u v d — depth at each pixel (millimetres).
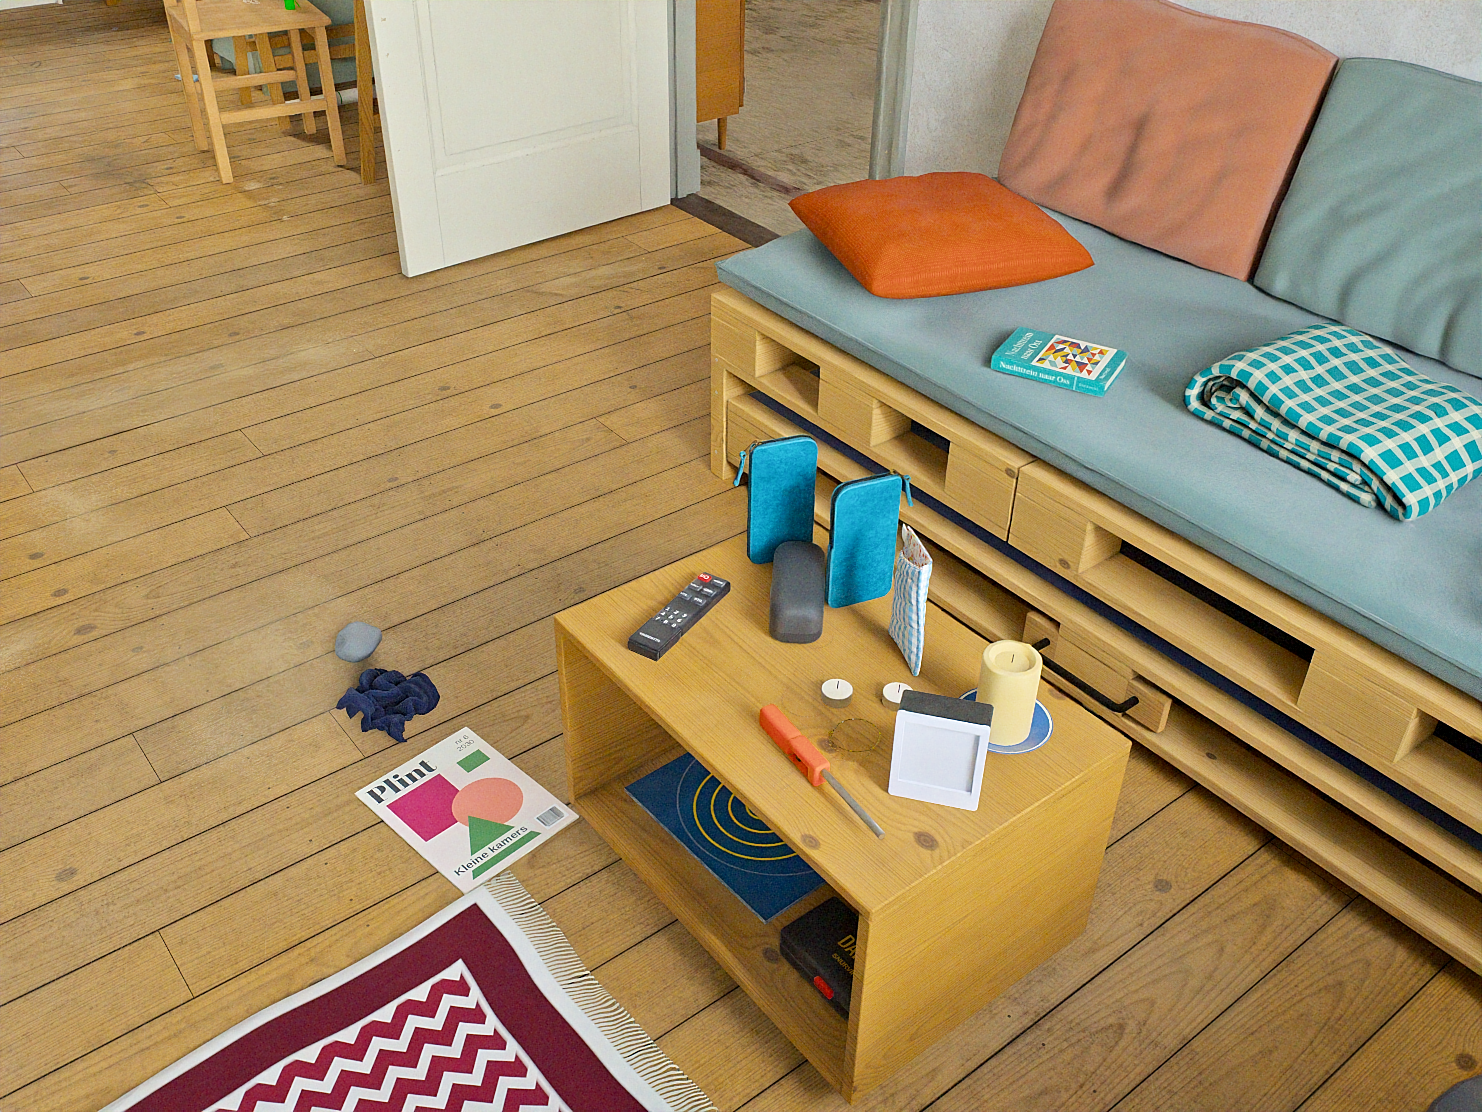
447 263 3659
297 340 3313
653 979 1796
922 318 2333
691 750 1580
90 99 4849
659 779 1974
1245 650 1932
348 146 4479
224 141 4116
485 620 2419
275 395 3084
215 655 2328
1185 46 2415
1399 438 1810
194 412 3015
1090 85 2545
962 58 2978
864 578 1778
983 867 1495
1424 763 1748
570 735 1878
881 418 2359
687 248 3819
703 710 1623
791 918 1780
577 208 3856
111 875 1927
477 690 2264
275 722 2193
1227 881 1949
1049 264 2320
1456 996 1793
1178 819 2047
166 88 4969
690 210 4044
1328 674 1773
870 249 2276
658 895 1822
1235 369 1944
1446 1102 1144
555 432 2967
